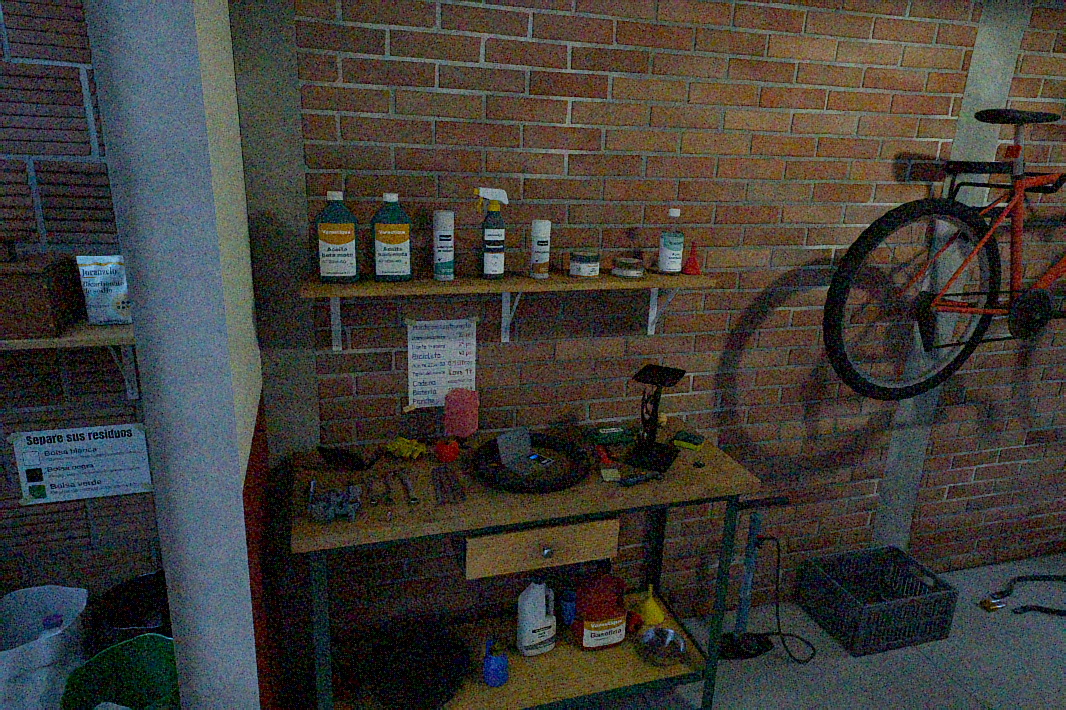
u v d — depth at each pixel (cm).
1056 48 251.0
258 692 152.8
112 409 191.1
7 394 182.6
